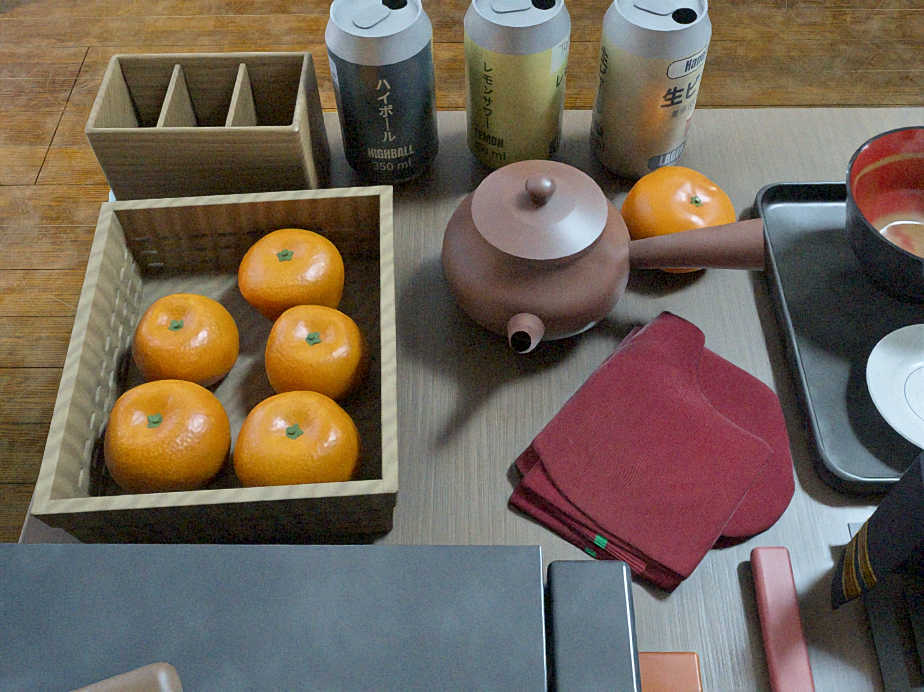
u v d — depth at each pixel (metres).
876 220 0.578
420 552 0.384
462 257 0.519
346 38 0.543
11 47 1.447
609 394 0.503
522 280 0.502
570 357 0.550
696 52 0.548
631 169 0.617
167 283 0.585
